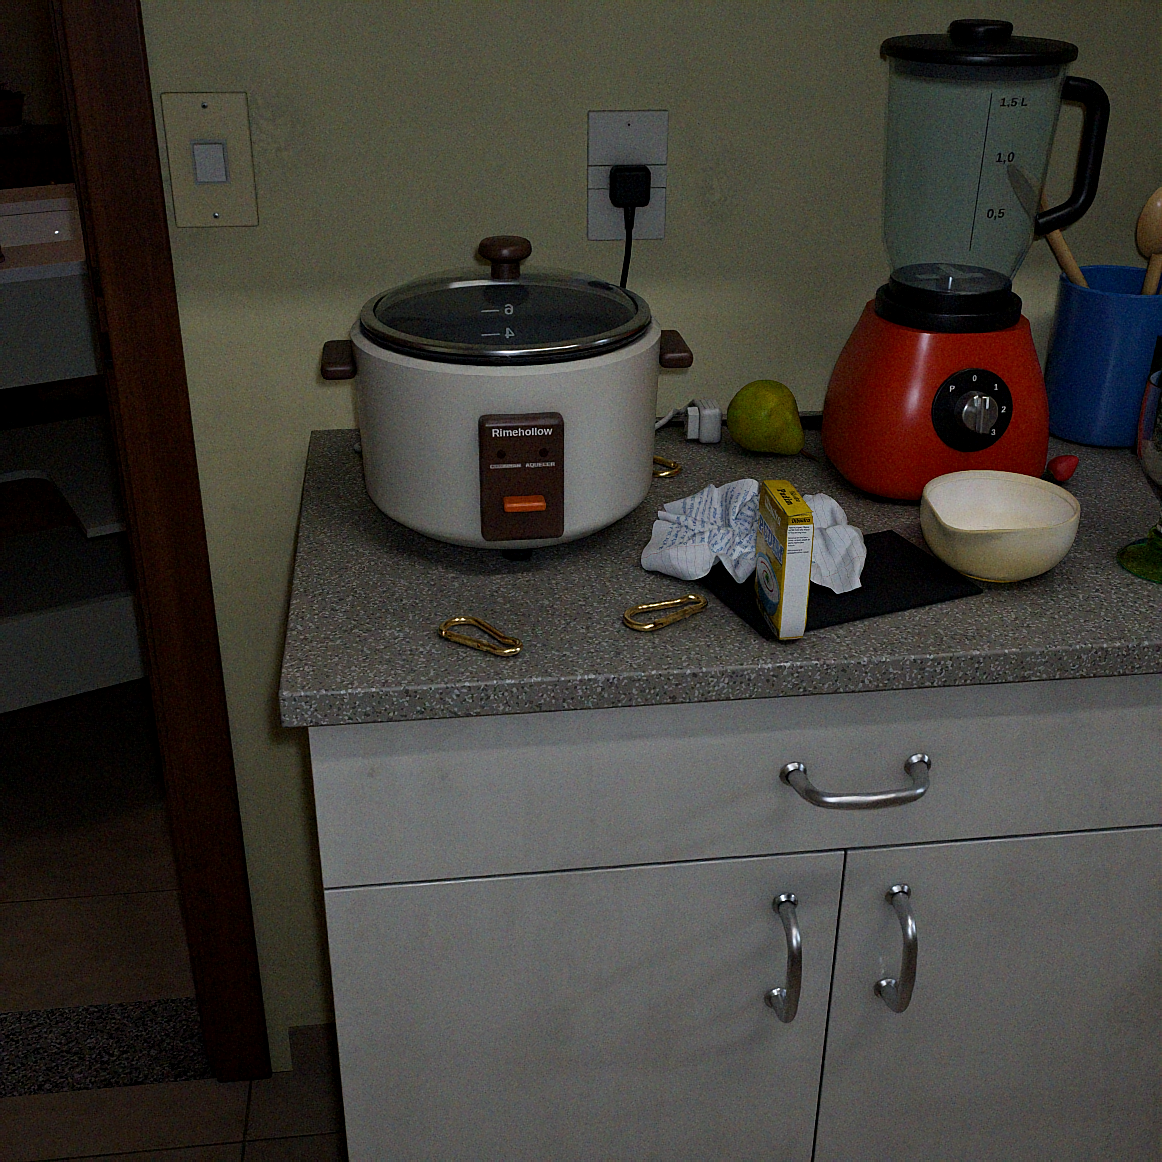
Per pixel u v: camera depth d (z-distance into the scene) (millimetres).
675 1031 1149
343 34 1262
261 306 1358
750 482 1195
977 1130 1247
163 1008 1882
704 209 1373
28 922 2035
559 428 1049
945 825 1091
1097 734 1071
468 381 1041
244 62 1261
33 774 2371
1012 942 1154
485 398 1046
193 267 1334
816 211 1388
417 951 1078
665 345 1159
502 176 1334
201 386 1385
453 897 1060
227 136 1279
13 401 3603
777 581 1000
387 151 1311
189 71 1259
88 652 2124
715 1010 1144
